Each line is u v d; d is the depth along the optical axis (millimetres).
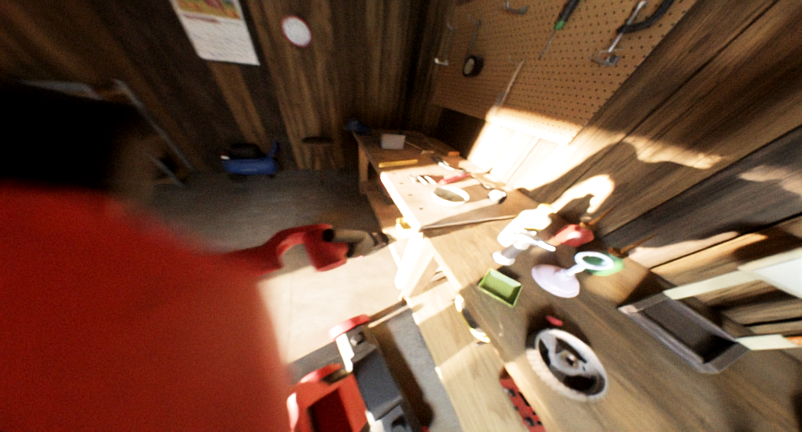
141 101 1685
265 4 1458
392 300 1228
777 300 439
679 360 402
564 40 702
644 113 573
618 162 642
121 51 1448
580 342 386
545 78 779
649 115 573
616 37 584
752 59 423
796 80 388
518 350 389
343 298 1208
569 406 326
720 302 507
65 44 1360
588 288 530
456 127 1372
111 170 92
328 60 1805
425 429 713
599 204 706
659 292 507
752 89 428
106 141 93
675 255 563
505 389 764
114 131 96
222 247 1441
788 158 405
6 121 79
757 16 412
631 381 364
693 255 534
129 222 55
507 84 909
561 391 333
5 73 1385
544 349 395
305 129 2225
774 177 421
